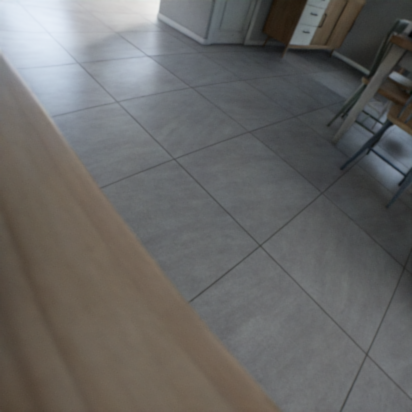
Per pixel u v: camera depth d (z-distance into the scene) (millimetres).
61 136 132
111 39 2047
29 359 69
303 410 694
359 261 1140
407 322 988
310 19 2685
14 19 1830
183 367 79
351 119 1628
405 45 1224
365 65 3797
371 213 1405
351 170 1647
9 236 90
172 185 1137
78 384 69
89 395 68
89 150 1142
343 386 764
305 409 696
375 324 944
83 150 1132
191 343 85
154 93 1608
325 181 1473
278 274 986
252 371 735
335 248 1152
